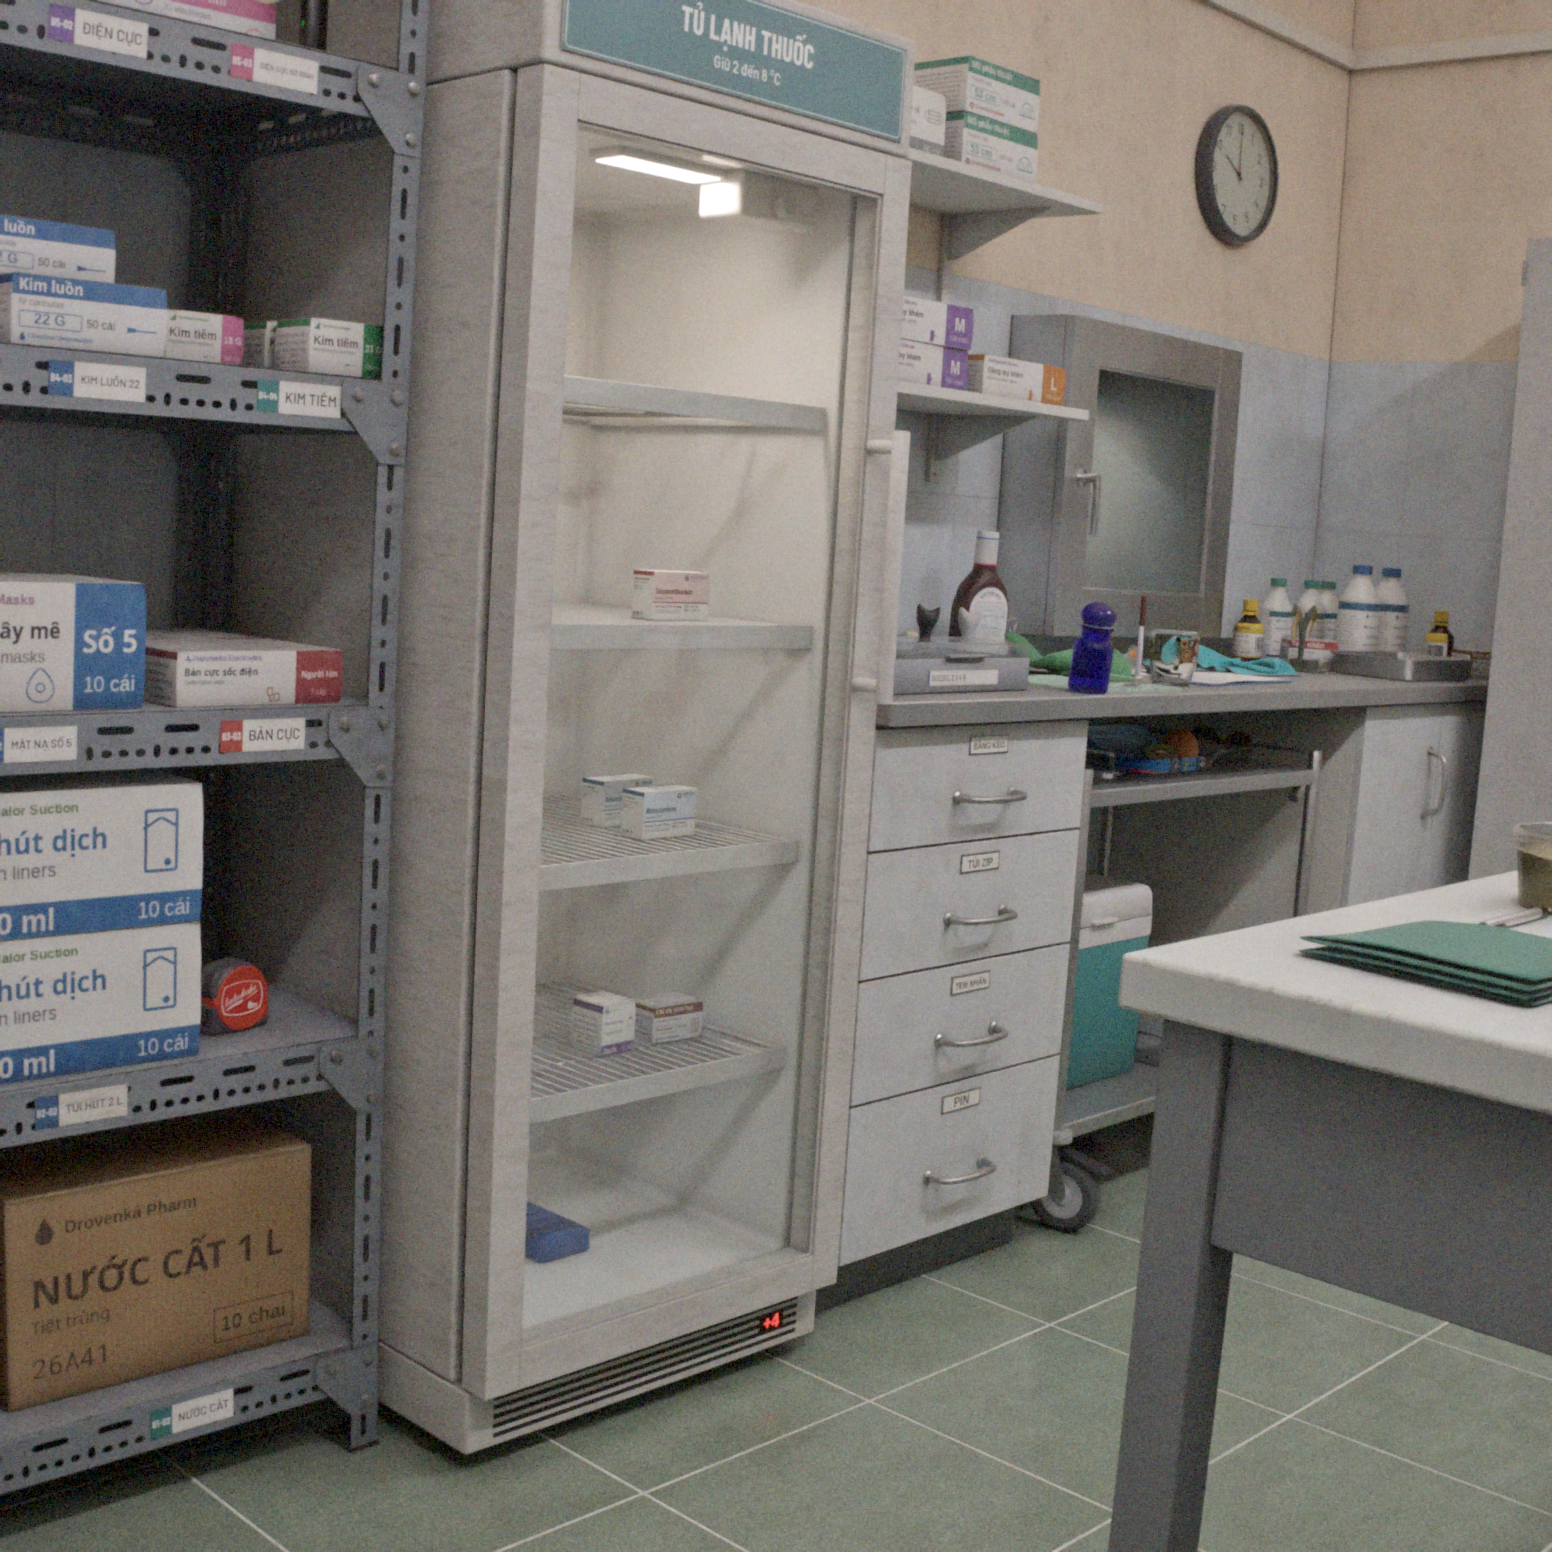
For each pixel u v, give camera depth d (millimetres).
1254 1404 2564
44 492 2334
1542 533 3750
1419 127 4311
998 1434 2442
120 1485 2154
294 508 2377
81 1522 2065
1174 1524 1091
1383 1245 993
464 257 2114
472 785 2152
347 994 2348
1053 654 3277
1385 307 4401
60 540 2358
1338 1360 2720
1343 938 1085
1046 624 3615
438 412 2160
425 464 2181
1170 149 3935
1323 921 1208
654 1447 2353
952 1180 2835
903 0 3306
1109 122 3774
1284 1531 2218
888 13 3284
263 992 2210
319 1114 2408
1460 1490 2335
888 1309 2832
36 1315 2024
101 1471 2181
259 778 2465
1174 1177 1073
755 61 2219
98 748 1936
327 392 2071
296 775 2403
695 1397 2500
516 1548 2090
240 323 2099
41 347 1834
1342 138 4429
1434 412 4331
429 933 2220
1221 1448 2429
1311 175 4349
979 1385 2586
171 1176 2121
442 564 2167
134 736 1964
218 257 2422
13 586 1866
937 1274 2981
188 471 2447
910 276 3413
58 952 1953
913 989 2767
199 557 2476
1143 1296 1091
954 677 2808
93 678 1940
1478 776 4060
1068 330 3543
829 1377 2586
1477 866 3884
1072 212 3337
